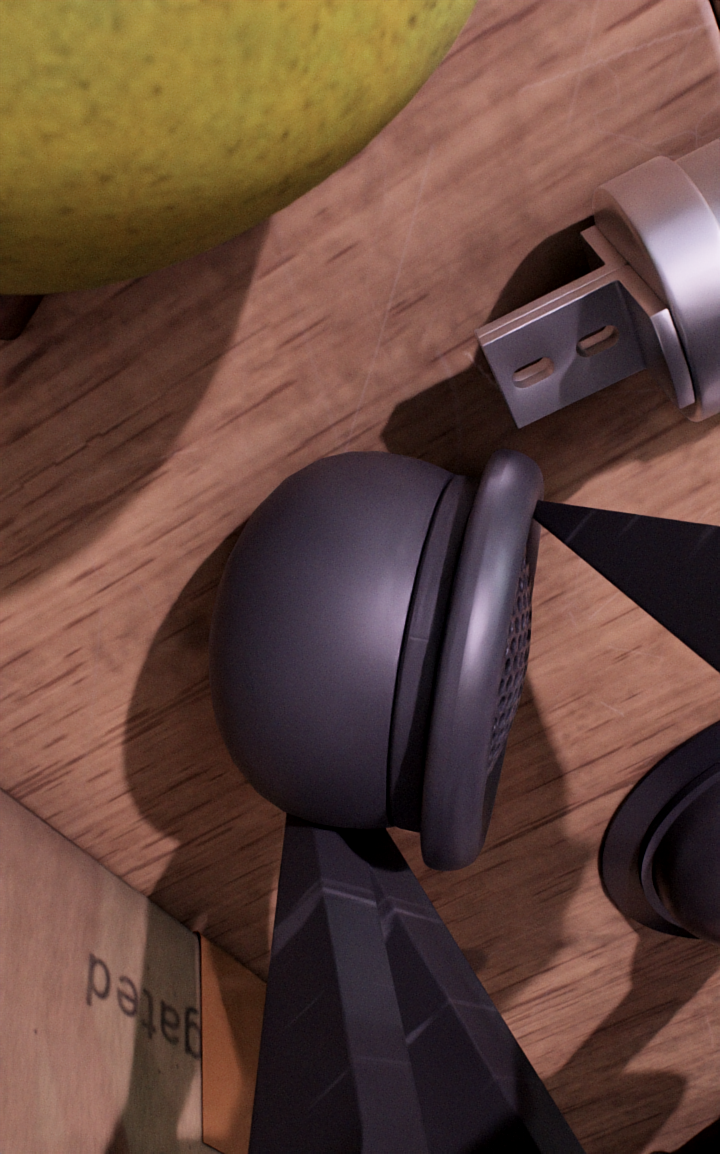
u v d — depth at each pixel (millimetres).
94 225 61
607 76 119
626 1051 269
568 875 216
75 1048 161
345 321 133
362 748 117
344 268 129
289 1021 120
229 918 209
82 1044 162
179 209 62
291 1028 119
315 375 137
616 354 122
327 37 56
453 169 123
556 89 119
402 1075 114
